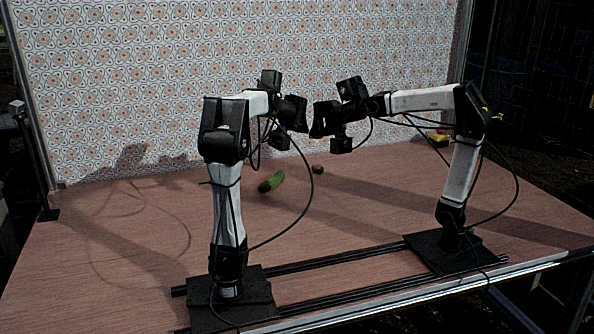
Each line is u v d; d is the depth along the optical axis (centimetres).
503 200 143.7
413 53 175.9
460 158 101.6
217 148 82.4
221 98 83.9
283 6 151.6
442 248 113.0
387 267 111.5
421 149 185.3
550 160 354.5
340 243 121.5
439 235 120.3
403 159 175.5
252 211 137.8
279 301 100.1
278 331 96.1
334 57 165.9
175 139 160.2
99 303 99.2
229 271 94.3
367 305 100.2
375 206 140.5
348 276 108.3
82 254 116.6
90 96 144.3
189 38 146.4
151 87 149.4
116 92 146.5
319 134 124.4
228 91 158.7
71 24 133.3
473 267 107.1
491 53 199.2
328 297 98.5
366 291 100.2
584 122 394.5
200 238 123.9
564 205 140.3
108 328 92.1
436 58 180.3
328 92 171.6
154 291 103.1
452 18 174.5
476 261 107.3
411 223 130.9
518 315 164.0
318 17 157.2
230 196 85.2
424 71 181.3
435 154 180.2
